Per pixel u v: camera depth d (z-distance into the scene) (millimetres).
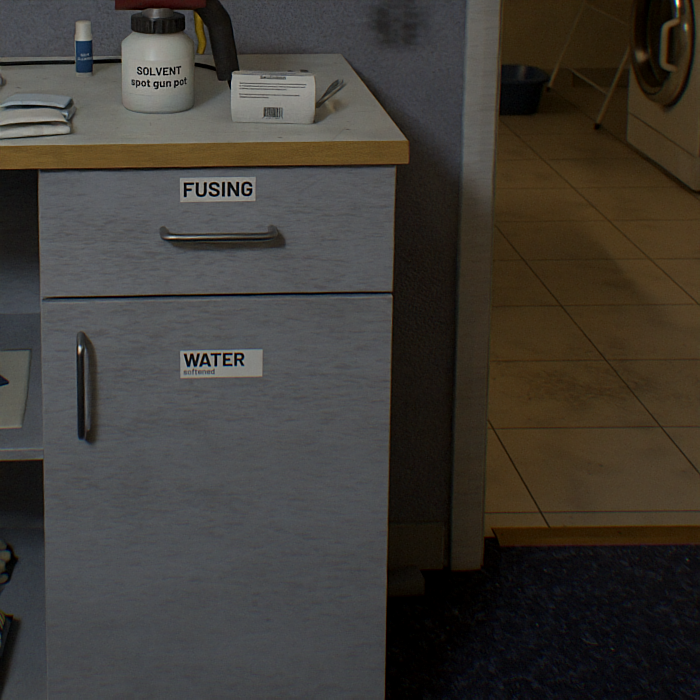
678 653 2255
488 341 2407
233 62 1924
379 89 2314
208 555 1879
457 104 2325
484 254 2364
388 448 1861
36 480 2393
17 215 2304
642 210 4395
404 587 2390
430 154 2339
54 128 1788
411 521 2464
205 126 1838
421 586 2394
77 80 2101
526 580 2442
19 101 1866
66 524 1862
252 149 1761
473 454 2431
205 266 1803
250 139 1776
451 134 2334
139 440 1844
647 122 4912
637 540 2563
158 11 1899
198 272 1804
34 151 1750
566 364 3291
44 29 2272
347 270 1812
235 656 1908
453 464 2433
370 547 1887
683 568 2484
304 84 1838
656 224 4266
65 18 2270
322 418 1849
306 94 1840
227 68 1923
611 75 5997
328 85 2066
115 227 1788
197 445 1849
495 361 3305
